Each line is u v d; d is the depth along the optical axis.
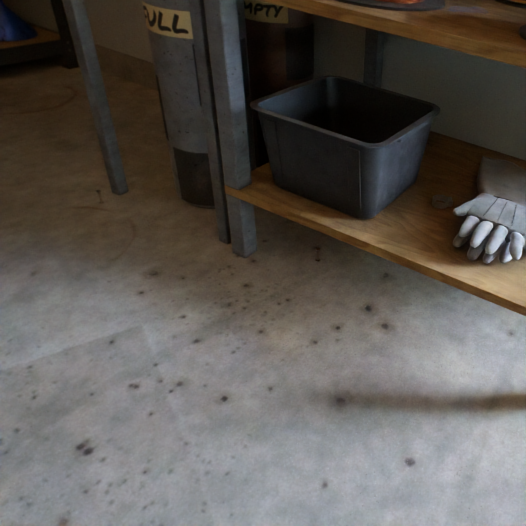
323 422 0.719
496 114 1.179
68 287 0.872
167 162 1.271
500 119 1.181
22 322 0.797
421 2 0.741
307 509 0.618
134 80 1.673
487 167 1.022
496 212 0.881
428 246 0.844
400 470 0.675
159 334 0.813
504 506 0.653
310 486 0.641
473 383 0.813
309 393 0.757
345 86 1.027
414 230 0.878
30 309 0.821
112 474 0.622
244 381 0.760
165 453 0.653
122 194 1.128
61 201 1.077
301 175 0.887
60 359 0.750
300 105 0.965
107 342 0.787
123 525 0.577
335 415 0.731
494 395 0.798
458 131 1.242
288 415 0.722
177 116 1.001
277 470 0.653
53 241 0.967
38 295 0.848
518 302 0.754
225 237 1.018
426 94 1.235
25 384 0.708
